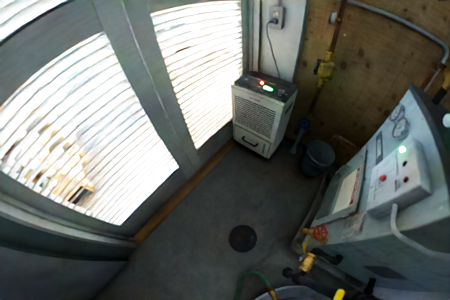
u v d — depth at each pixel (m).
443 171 0.098
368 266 0.302
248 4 0.550
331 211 0.534
